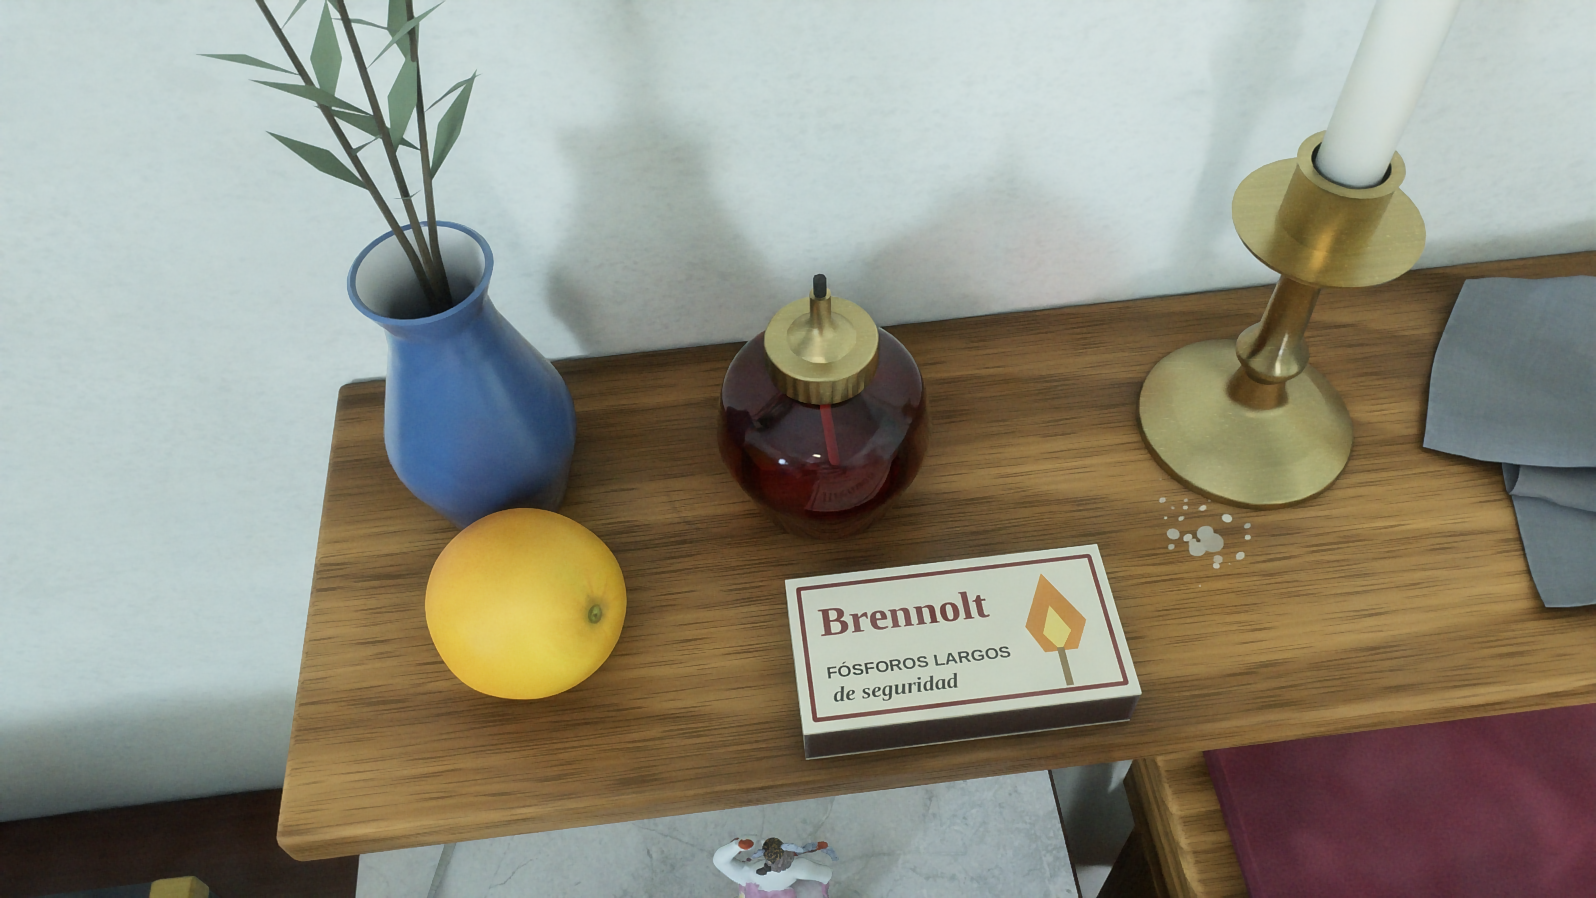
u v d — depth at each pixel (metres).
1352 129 0.372
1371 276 0.395
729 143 0.452
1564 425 0.475
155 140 0.423
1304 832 0.715
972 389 0.515
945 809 0.815
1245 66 0.450
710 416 0.511
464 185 0.453
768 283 0.512
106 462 0.556
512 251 0.482
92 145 0.422
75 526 0.591
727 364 0.527
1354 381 0.511
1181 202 0.502
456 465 0.423
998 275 0.524
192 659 0.702
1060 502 0.480
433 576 0.410
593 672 0.416
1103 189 0.491
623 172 0.457
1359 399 0.505
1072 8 0.422
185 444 0.552
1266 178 0.423
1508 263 0.547
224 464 0.566
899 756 0.421
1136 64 0.444
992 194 0.487
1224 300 0.539
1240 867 0.728
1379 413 0.501
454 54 0.409
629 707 0.435
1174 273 0.536
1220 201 0.504
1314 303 0.435
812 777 0.419
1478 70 0.464
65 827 0.829
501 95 0.424
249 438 0.553
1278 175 0.424
